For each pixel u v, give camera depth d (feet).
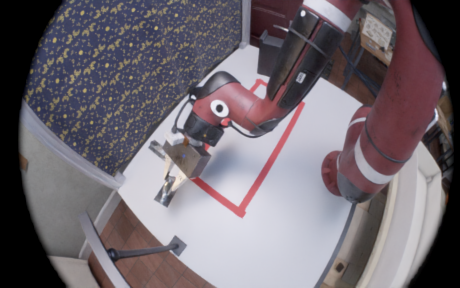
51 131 0.836
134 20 1.293
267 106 1.112
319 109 2.645
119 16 1.083
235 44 3.371
